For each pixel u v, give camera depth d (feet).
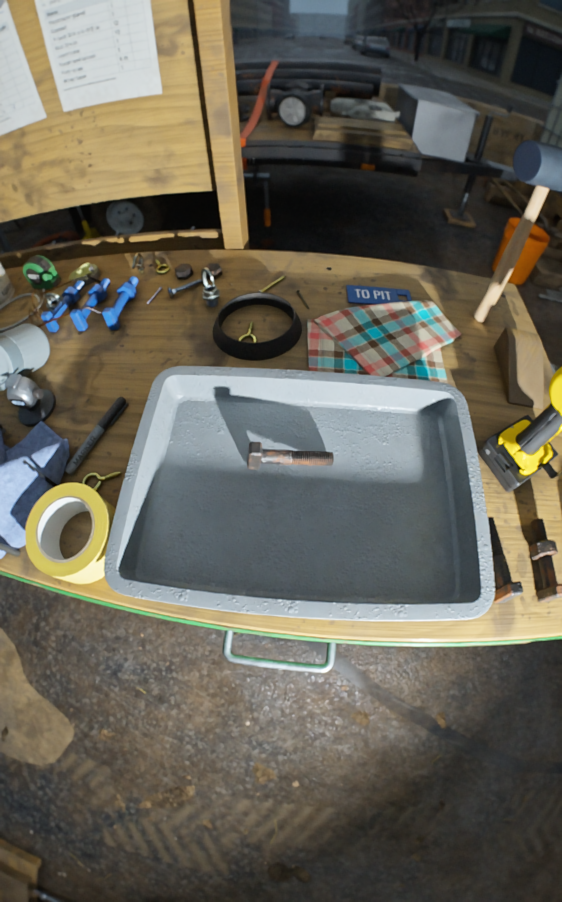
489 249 7.201
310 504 1.410
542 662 3.265
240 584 1.271
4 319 2.107
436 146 5.454
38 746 2.942
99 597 1.261
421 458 1.489
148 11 1.026
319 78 5.955
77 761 2.907
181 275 2.118
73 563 1.164
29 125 1.562
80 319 1.884
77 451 1.517
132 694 3.338
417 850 2.353
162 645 3.614
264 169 9.461
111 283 2.184
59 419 1.662
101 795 2.725
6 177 1.890
